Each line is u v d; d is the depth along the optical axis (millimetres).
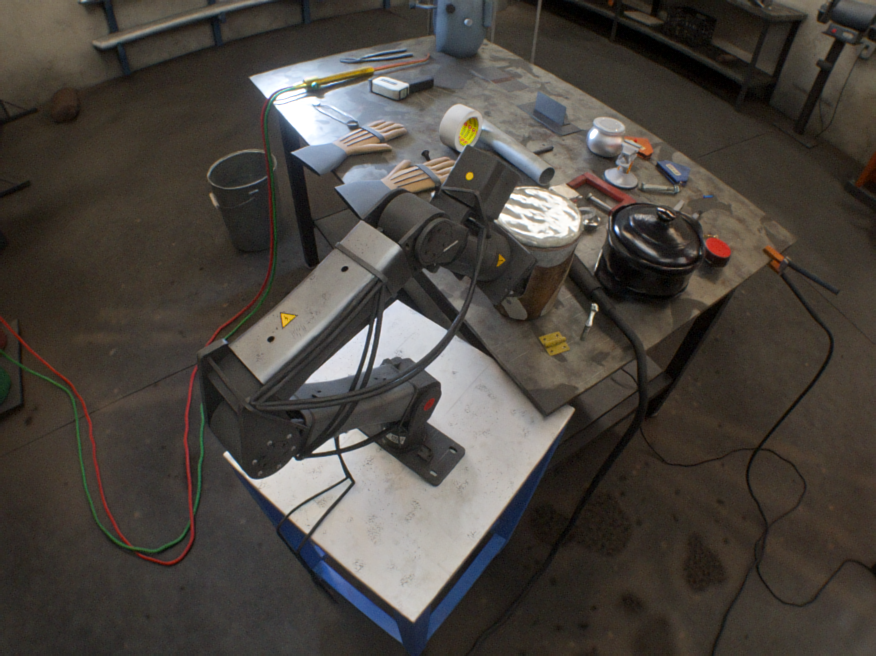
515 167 1226
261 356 426
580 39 4343
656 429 1739
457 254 547
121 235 2338
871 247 2553
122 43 3375
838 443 1682
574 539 1485
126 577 1322
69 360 1834
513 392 843
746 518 1507
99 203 2521
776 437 1710
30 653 1139
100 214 2455
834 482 1573
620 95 3525
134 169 2734
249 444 430
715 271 1017
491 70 1621
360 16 4542
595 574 1411
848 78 3118
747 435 1719
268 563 1405
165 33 3760
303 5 4258
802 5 3160
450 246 505
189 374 1826
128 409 1711
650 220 894
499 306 903
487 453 770
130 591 1296
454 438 786
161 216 2434
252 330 442
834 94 3268
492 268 596
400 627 776
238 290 2109
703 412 1785
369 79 1453
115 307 2028
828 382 1878
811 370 1920
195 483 1552
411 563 659
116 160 2813
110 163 2794
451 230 490
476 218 547
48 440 1595
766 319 2105
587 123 1405
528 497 1047
